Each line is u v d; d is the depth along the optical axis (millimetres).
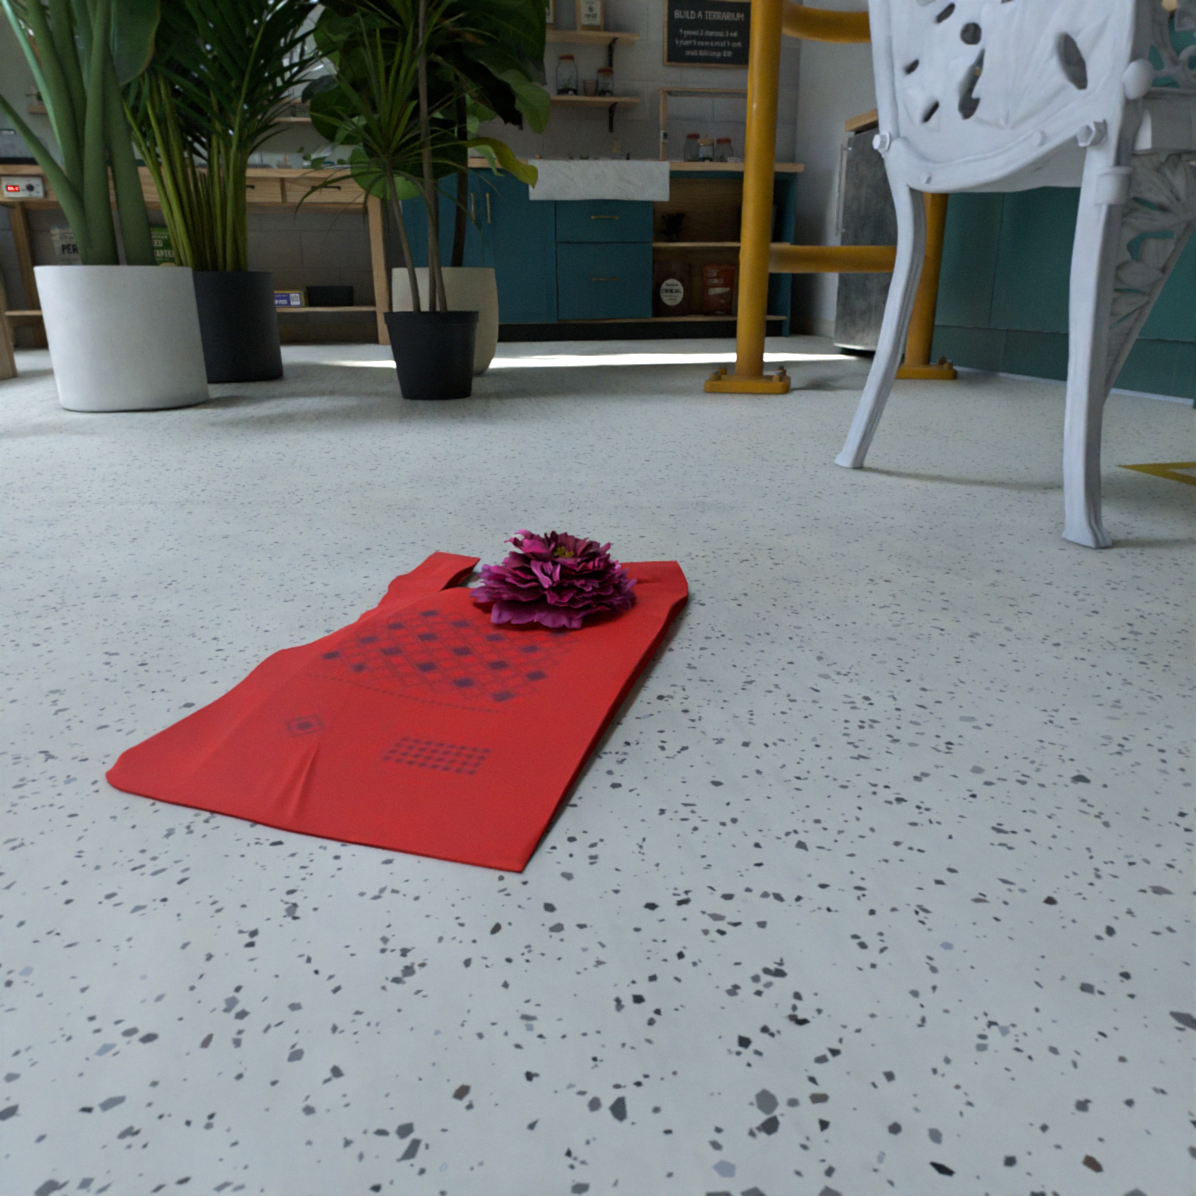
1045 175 1103
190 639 782
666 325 5258
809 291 5548
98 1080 345
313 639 780
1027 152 1052
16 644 775
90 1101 336
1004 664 715
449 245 4836
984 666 712
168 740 595
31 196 4428
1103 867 465
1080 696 658
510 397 2511
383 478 1445
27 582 941
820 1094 336
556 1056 354
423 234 4796
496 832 494
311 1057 354
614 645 721
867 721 624
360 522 1172
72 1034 366
